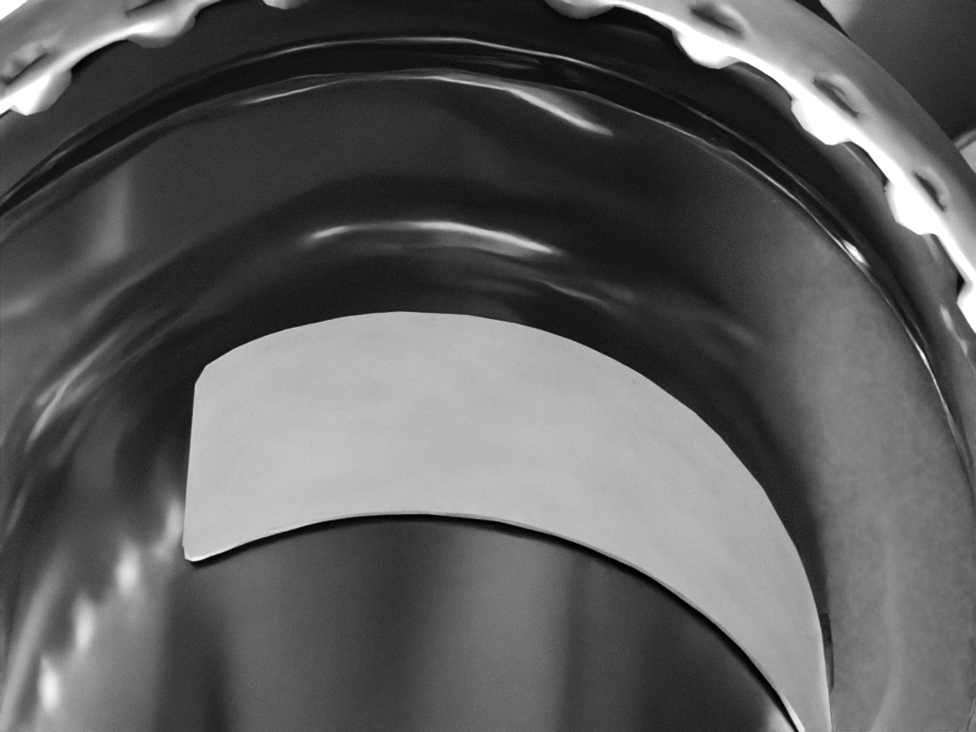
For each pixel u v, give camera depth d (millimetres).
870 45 270
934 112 276
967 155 242
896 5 267
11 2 241
